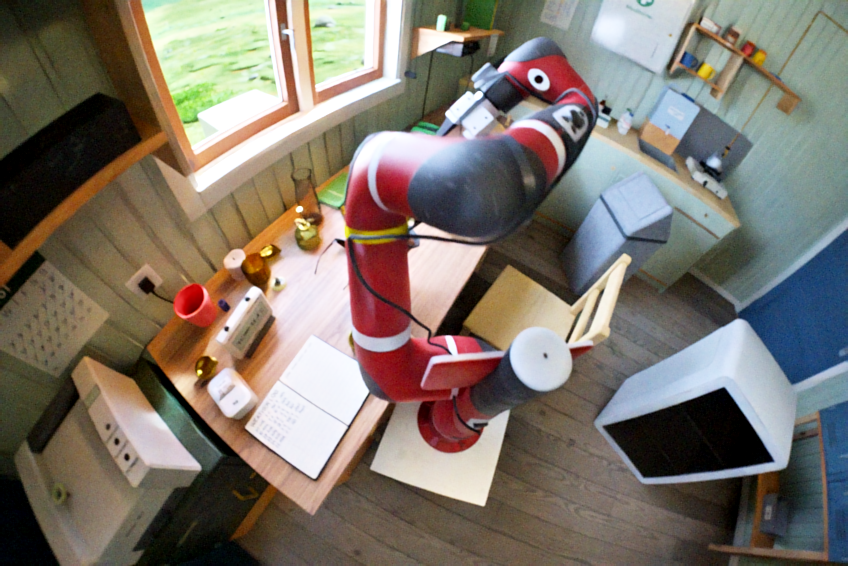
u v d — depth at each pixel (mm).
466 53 1084
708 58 1055
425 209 283
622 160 1490
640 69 1389
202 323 674
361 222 373
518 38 1670
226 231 795
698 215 1400
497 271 1880
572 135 331
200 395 595
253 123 748
